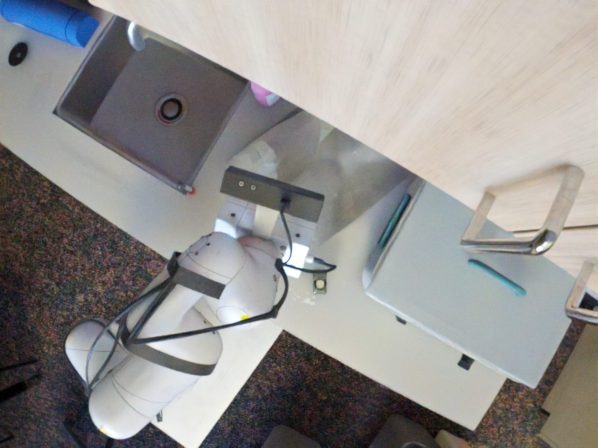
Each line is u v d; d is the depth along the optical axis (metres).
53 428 1.763
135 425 0.496
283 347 1.774
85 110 0.999
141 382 0.491
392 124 0.240
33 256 1.791
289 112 0.887
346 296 0.874
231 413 1.765
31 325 1.780
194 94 1.052
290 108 0.888
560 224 0.154
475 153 0.210
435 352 0.870
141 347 0.481
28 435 1.761
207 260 0.496
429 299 0.697
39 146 0.888
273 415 1.764
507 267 0.698
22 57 0.877
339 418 1.763
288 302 0.874
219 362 1.035
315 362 1.771
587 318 0.222
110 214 0.882
